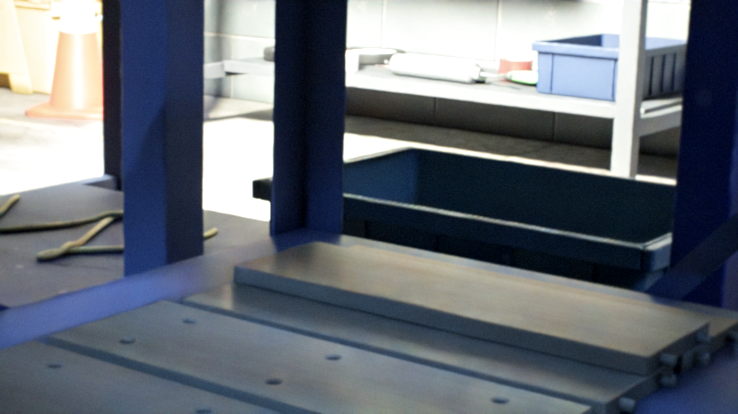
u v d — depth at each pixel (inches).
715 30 39.77
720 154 40.26
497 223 51.87
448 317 27.79
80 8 165.52
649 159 149.64
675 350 26.48
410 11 167.29
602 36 150.12
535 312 27.97
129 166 41.59
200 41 41.23
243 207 120.48
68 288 62.86
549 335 26.54
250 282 30.67
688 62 40.38
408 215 54.10
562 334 26.58
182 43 40.61
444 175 66.47
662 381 25.93
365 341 27.08
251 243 36.12
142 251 41.83
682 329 27.13
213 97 185.99
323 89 37.10
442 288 29.51
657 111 132.21
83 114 164.29
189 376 24.61
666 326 27.30
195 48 41.09
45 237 72.01
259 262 31.17
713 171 40.46
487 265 34.64
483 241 52.34
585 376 25.44
